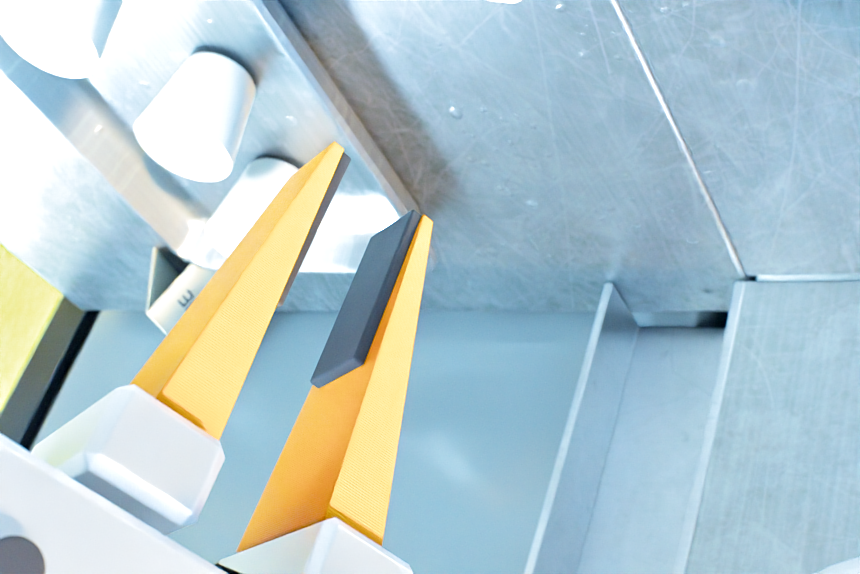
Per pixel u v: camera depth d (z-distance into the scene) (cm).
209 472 12.6
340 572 13.2
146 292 87.1
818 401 53.6
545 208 60.0
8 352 197.1
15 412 94.9
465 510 66.6
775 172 51.4
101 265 85.3
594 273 64.1
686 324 66.7
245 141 63.3
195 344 13.6
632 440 63.1
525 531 63.7
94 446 11.8
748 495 52.5
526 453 66.8
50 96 61.9
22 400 95.4
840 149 48.7
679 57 47.0
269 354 83.2
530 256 64.7
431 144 58.1
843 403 52.9
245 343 14.2
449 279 70.0
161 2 54.5
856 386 53.0
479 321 75.0
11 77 59.8
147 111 54.3
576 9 46.5
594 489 61.9
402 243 17.3
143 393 12.5
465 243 65.7
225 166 57.2
